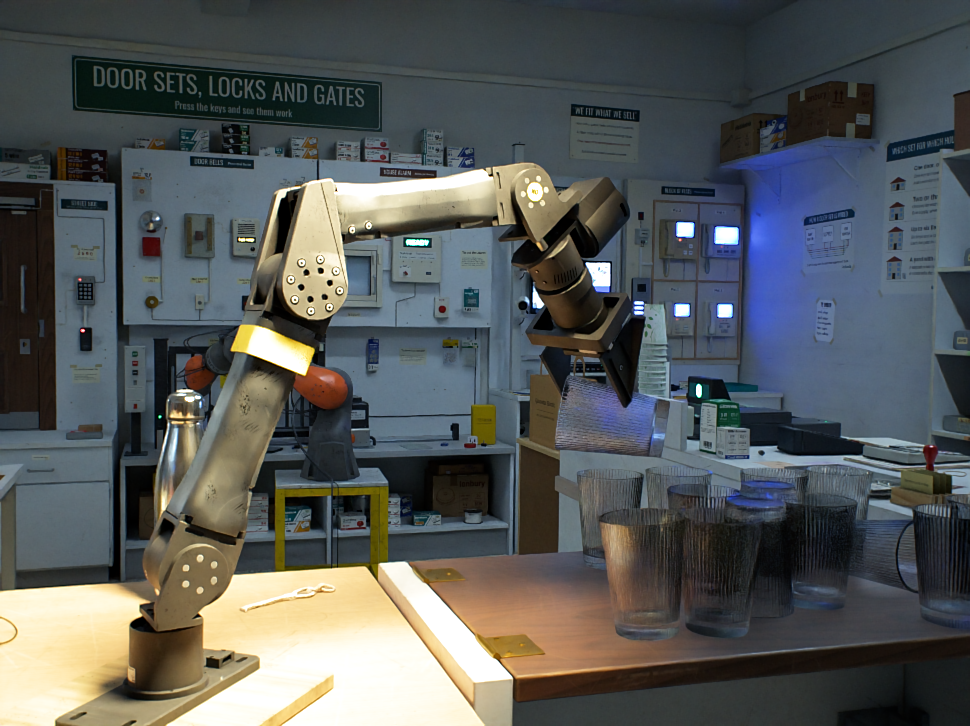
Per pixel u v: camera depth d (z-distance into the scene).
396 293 5.313
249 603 1.224
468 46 5.507
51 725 0.831
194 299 5.016
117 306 5.022
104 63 4.974
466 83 5.515
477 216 0.994
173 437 1.209
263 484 5.284
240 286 5.077
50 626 1.133
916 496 1.669
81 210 4.825
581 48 5.699
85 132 4.969
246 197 5.062
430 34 5.442
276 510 3.963
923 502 1.655
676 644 1.031
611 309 1.120
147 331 5.074
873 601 1.199
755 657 1.007
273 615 1.177
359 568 1.392
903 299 4.722
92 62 4.959
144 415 5.092
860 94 4.850
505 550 5.178
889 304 4.812
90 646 1.068
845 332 5.121
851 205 5.075
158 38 5.043
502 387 5.642
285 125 5.242
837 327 5.181
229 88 5.151
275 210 0.948
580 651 1.005
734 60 5.984
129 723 0.815
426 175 5.322
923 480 1.668
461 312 5.423
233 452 0.883
